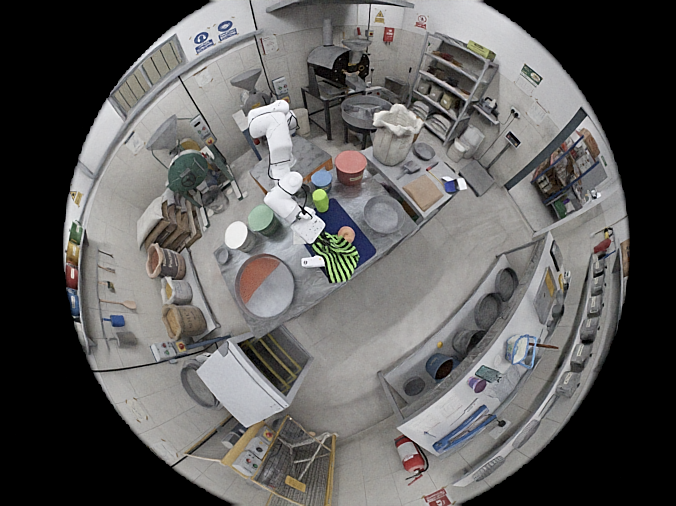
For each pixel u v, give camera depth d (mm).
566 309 592
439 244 1756
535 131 908
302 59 1255
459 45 675
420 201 870
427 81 1595
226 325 1518
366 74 1318
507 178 1773
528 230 1828
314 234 670
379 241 863
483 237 1783
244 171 2003
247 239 769
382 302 1611
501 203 1924
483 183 1891
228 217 1832
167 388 579
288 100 1260
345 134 1941
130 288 770
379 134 767
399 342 1509
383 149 819
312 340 1515
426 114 1992
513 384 577
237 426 717
